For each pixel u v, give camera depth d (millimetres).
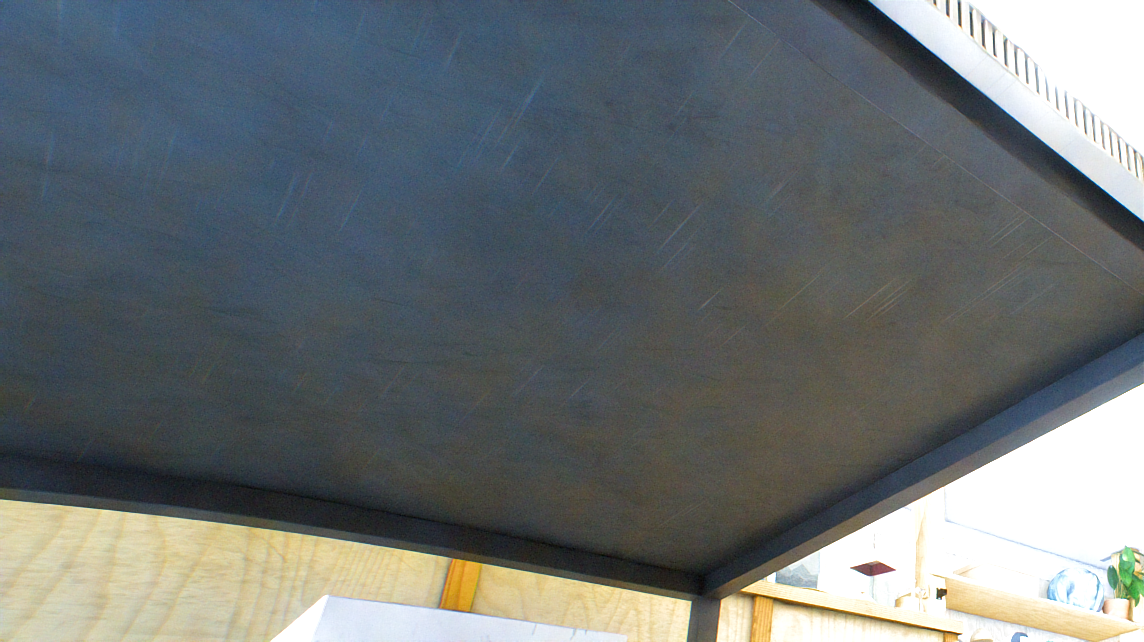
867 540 5074
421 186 835
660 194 848
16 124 816
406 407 1168
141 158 830
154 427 1201
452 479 1353
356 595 1571
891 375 1144
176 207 873
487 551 1521
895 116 724
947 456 1306
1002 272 969
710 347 1073
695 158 810
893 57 683
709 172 825
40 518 1422
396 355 1066
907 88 701
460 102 756
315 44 721
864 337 1066
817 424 1251
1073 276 981
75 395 1141
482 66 727
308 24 709
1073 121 780
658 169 820
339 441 1240
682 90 746
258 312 997
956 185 851
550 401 1168
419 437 1237
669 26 695
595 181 831
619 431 1245
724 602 2021
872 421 1250
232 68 747
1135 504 5487
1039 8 2430
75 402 1153
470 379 1115
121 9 721
